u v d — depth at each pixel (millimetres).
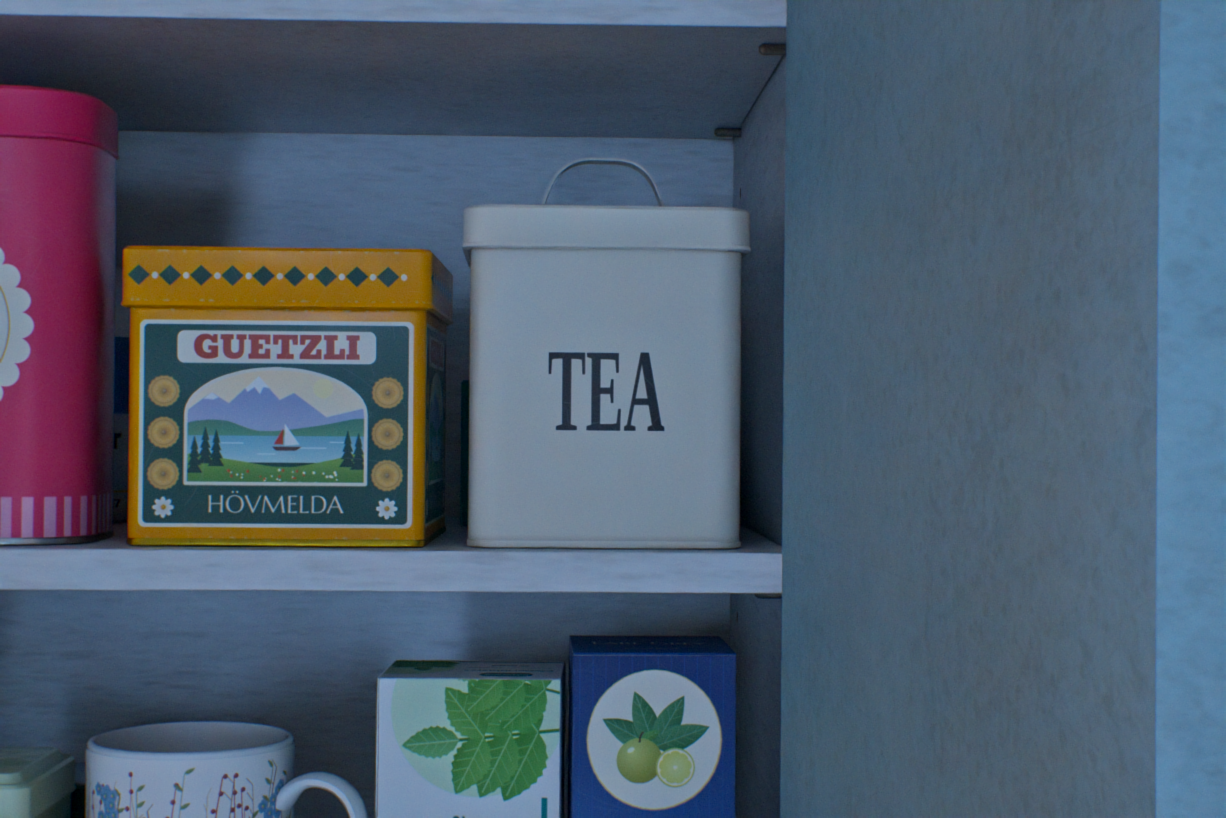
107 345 824
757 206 942
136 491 782
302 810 1063
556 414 784
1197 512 313
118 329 960
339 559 766
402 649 1065
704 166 1072
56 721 1059
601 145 1071
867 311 575
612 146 1071
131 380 784
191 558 764
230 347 783
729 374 789
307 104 969
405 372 784
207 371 783
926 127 493
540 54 833
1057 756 369
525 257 784
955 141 460
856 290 594
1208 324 313
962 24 454
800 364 712
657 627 1069
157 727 849
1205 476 313
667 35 791
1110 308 338
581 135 1062
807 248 697
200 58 850
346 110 986
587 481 784
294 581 765
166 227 1064
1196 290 313
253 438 783
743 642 993
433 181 1068
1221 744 312
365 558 766
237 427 783
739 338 795
